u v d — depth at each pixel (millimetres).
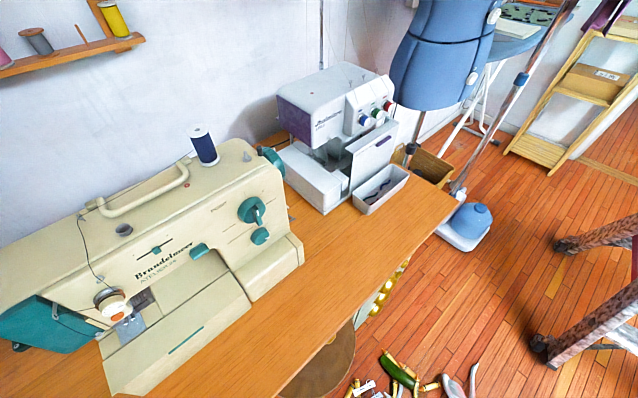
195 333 426
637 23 1294
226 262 463
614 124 2174
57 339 311
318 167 671
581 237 1317
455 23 652
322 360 709
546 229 1512
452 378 1058
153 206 349
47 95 501
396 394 1013
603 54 1538
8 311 262
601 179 1764
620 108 1588
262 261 505
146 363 397
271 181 414
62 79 502
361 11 909
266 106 863
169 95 646
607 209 1598
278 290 557
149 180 382
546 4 1470
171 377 459
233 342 493
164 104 650
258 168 397
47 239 318
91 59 514
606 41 1504
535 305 1235
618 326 908
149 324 434
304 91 578
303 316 521
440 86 746
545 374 1058
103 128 592
